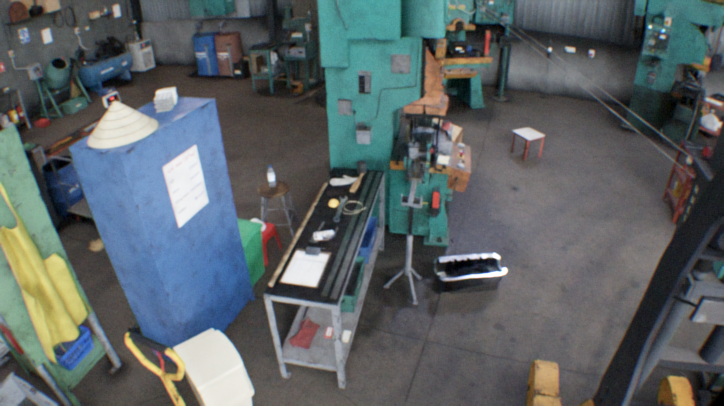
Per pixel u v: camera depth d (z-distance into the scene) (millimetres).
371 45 3448
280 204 4768
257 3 9019
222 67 9145
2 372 2751
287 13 7276
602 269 3723
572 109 7222
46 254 2219
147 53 9996
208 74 9397
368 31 3323
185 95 8234
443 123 4374
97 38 9096
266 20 9029
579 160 5558
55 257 2226
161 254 2394
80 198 4712
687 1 5071
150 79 9492
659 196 4762
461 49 6652
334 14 3301
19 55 7268
